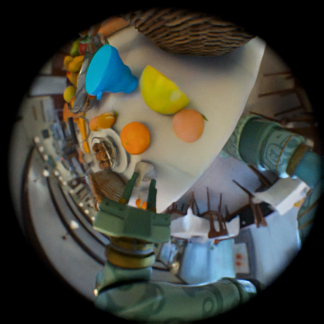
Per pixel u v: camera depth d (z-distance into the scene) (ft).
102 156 0.449
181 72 0.203
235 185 2.912
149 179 0.564
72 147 7.641
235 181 2.630
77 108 0.209
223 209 4.262
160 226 0.265
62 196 4.353
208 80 0.192
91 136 0.724
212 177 3.161
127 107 0.412
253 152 0.528
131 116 0.449
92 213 10.279
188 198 4.468
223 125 0.317
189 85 0.248
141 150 0.426
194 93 0.272
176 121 0.275
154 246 10.724
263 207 1.607
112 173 0.860
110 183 0.654
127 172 0.817
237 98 0.184
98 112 0.479
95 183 0.521
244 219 2.795
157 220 0.284
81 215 6.850
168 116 0.397
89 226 6.151
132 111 0.425
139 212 0.222
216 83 0.186
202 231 1.920
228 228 2.063
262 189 1.070
